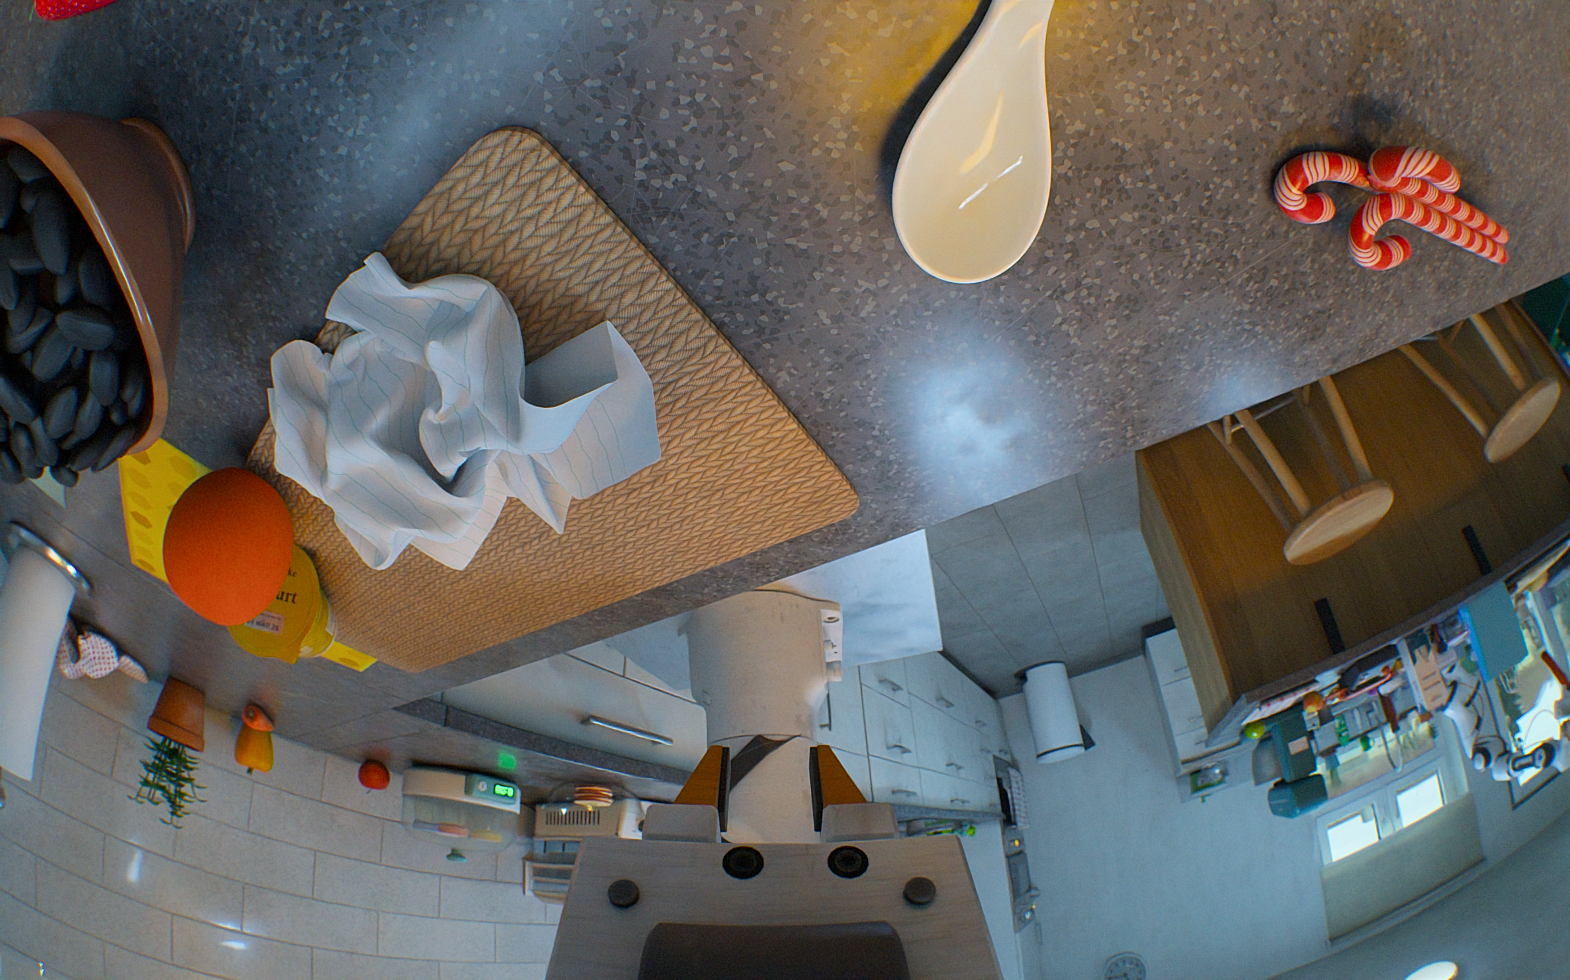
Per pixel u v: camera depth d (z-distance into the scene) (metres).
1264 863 2.419
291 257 0.131
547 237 0.147
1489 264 0.131
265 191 0.109
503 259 0.150
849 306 0.184
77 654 0.345
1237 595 1.362
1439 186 0.088
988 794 2.824
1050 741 3.194
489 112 0.114
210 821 0.574
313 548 0.266
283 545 0.204
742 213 0.153
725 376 0.201
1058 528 2.086
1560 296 0.692
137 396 0.092
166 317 0.085
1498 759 1.032
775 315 0.185
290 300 0.144
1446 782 1.918
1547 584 0.840
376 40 0.087
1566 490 0.706
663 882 0.098
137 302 0.069
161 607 0.332
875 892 0.098
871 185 0.148
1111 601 2.736
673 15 0.102
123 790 0.428
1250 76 0.105
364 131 0.107
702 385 0.203
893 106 0.127
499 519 0.260
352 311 0.137
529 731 0.755
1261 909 2.287
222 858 0.563
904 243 0.144
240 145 0.093
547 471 0.219
